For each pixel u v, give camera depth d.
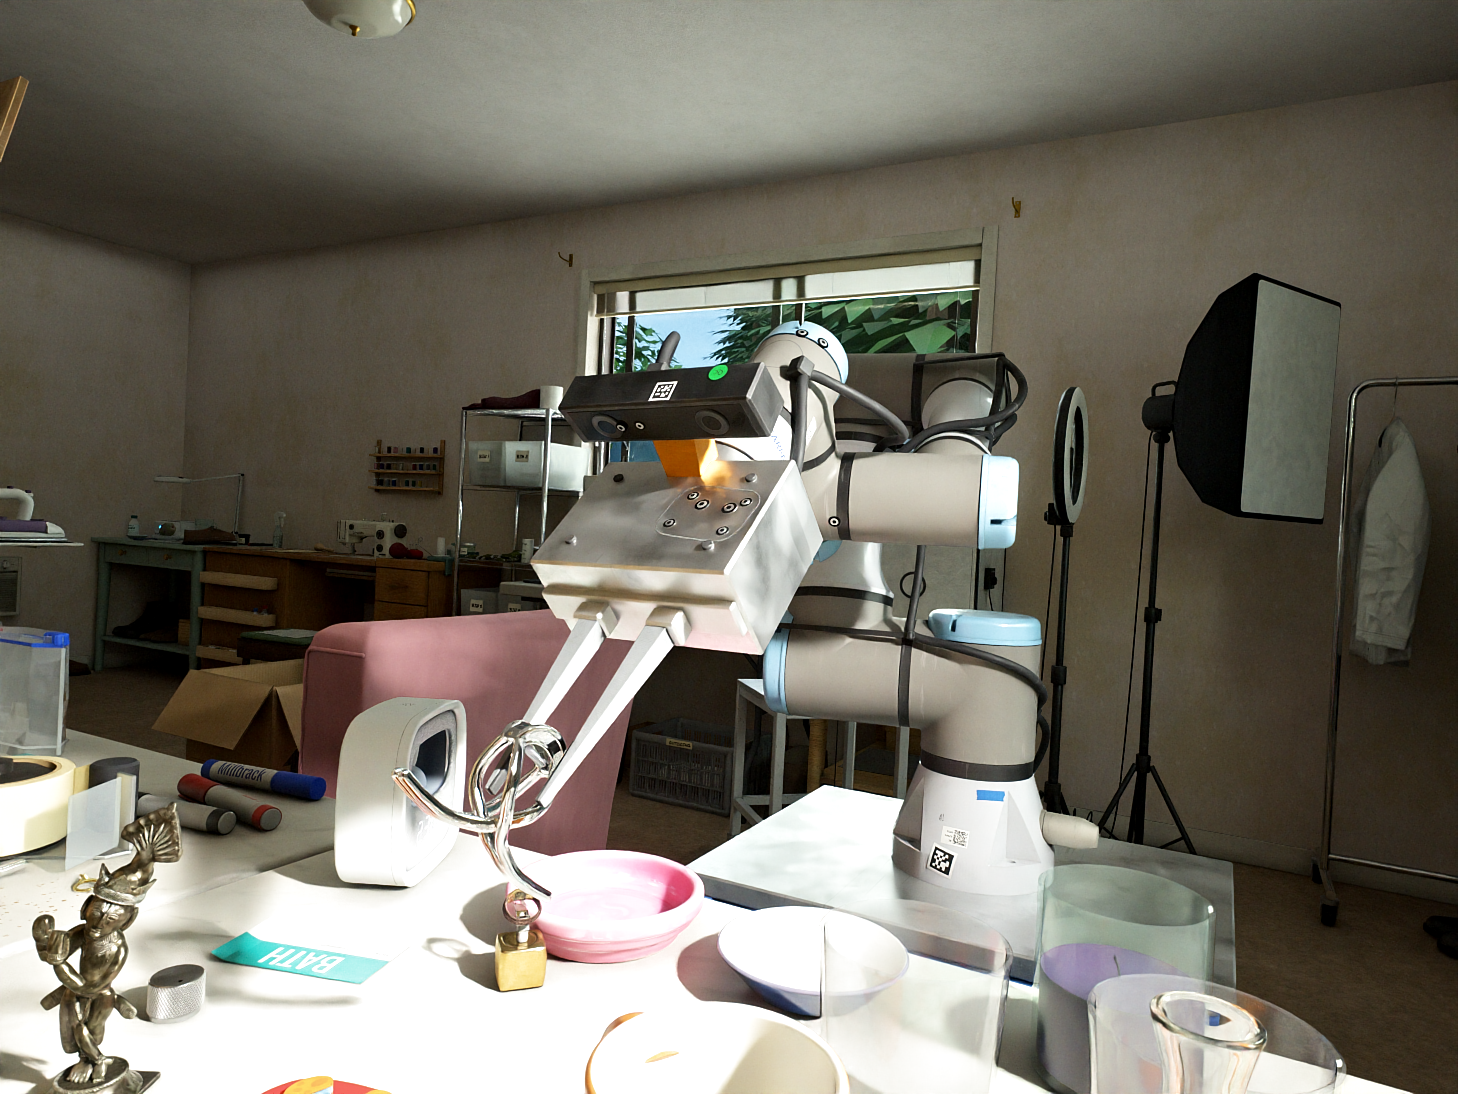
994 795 0.722
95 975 0.398
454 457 4.741
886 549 3.171
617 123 3.414
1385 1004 2.148
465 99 3.286
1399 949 2.456
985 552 3.109
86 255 5.287
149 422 5.628
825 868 0.744
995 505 0.604
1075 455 2.554
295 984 0.513
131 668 5.512
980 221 3.495
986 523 0.609
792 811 0.890
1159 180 3.208
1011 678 0.725
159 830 0.411
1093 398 3.298
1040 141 3.385
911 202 3.622
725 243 4.011
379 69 3.100
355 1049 0.454
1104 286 3.286
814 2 2.574
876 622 0.773
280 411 5.385
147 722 4.209
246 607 4.760
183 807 0.745
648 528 0.492
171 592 5.705
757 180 3.896
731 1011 0.322
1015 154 3.438
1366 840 2.909
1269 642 3.036
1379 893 2.859
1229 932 0.663
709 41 2.807
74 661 5.215
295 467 5.318
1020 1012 0.522
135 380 5.547
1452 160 2.831
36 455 5.120
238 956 0.540
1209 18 2.562
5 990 0.494
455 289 4.752
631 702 1.858
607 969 0.547
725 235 4.011
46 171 4.273
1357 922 2.621
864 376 0.812
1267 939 2.469
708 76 3.023
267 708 2.040
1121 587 3.247
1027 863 0.716
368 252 5.056
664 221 4.159
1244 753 3.066
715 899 0.715
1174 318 3.180
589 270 4.334
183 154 3.963
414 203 4.419
